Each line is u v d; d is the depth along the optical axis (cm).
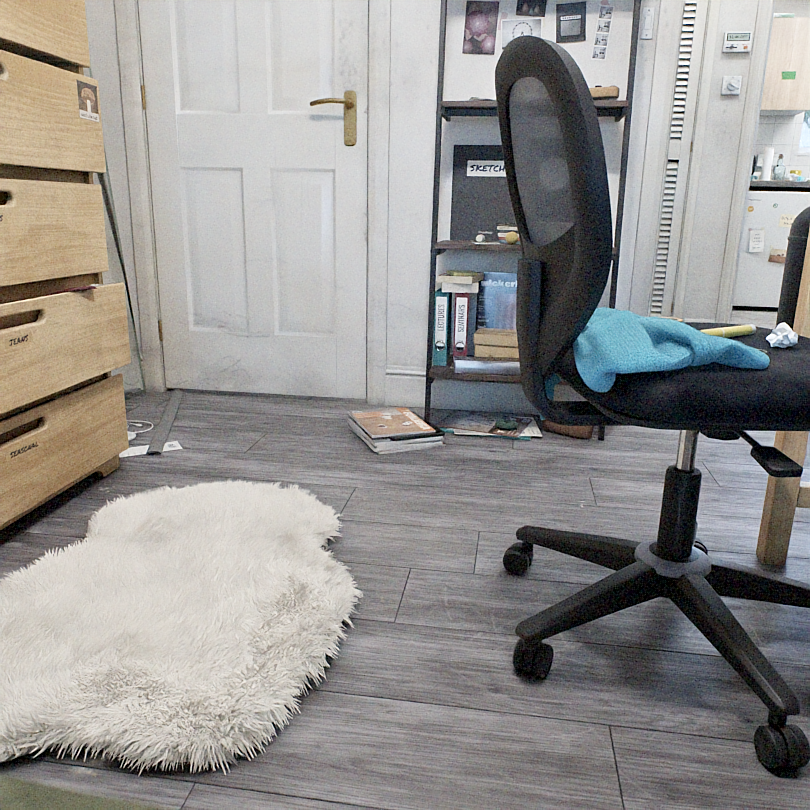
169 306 258.4
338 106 231.5
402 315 245.9
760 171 551.8
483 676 107.7
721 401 85.5
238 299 254.4
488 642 116.2
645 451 210.7
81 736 90.4
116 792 85.2
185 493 161.0
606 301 234.2
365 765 90.0
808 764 91.7
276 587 122.2
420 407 251.6
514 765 90.5
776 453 89.3
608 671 109.4
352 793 85.7
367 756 91.5
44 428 153.2
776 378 86.4
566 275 91.8
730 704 102.6
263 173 240.8
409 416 224.1
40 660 102.3
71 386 168.8
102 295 167.0
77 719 90.8
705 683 107.1
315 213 241.9
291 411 244.5
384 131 229.5
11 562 138.8
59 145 151.6
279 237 246.6
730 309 384.2
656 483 185.9
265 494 162.5
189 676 99.5
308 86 231.6
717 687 106.2
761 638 118.7
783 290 379.7
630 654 113.7
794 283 371.7
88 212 166.0
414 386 250.0
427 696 103.0
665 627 121.3
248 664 102.0
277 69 232.0
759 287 517.5
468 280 216.6
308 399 260.2
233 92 236.3
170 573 128.4
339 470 190.7
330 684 105.2
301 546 136.8
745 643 98.2
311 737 94.6
